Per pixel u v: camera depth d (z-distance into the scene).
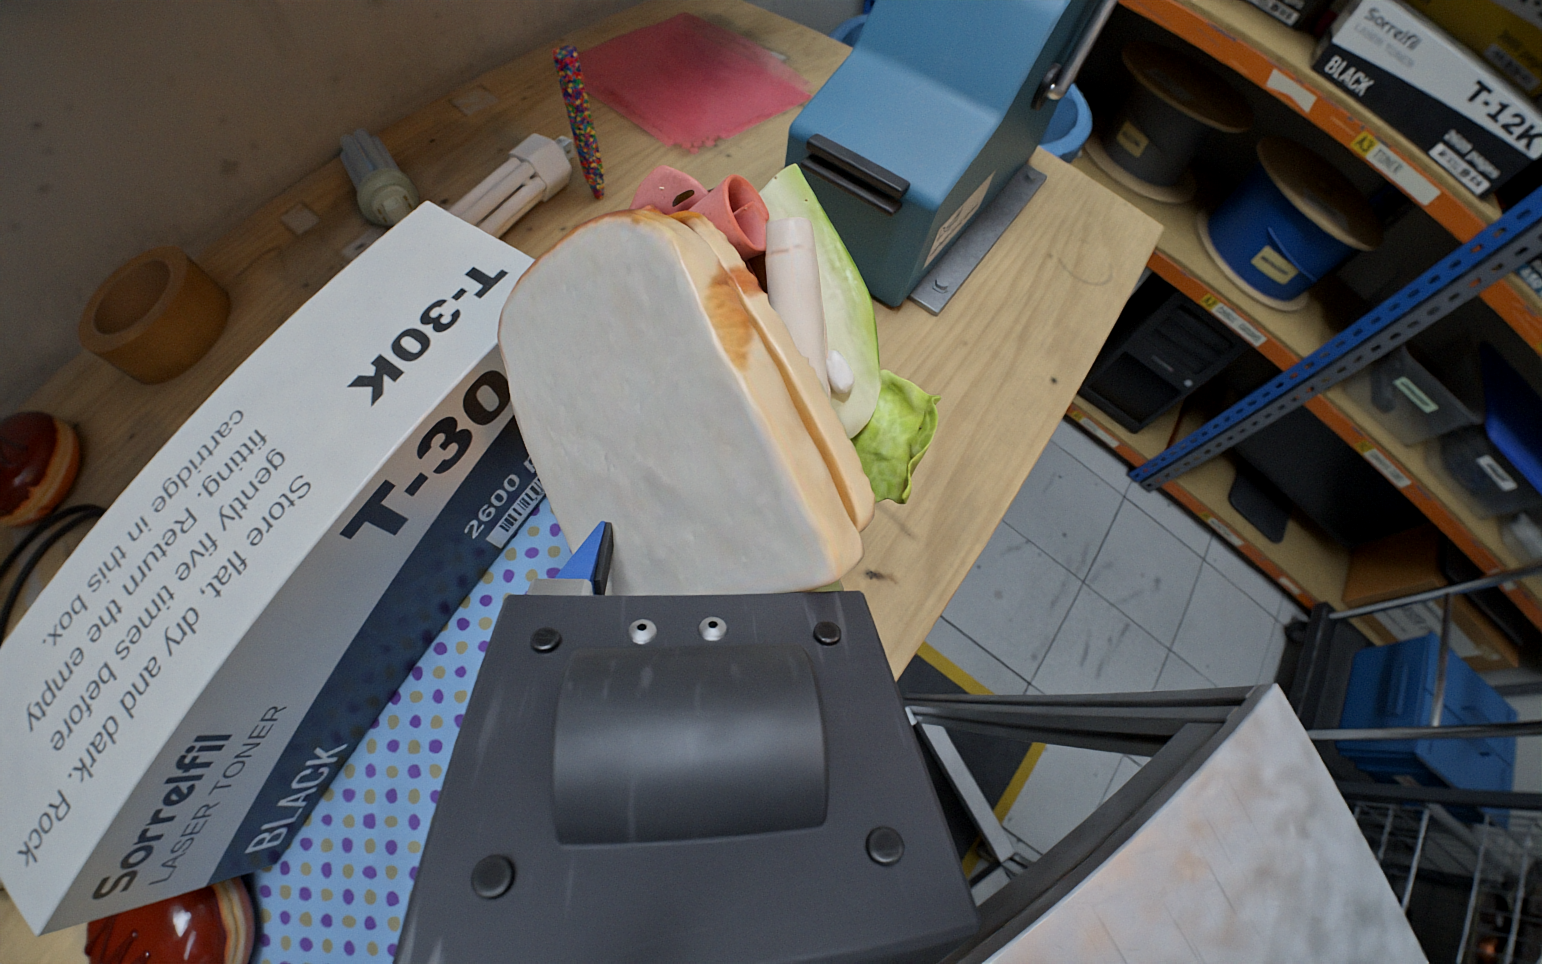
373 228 0.381
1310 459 1.102
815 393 0.130
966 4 0.279
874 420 0.158
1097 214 0.486
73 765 0.118
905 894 0.070
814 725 0.080
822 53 0.551
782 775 0.076
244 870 0.184
